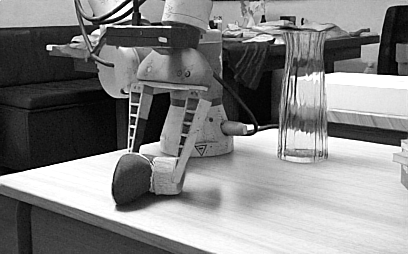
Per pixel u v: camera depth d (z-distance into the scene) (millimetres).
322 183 928
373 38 4096
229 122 1107
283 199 855
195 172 996
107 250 2647
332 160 1061
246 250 682
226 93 3275
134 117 925
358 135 1306
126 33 849
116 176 815
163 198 866
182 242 711
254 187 911
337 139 1220
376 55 4624
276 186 915
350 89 1294
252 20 4471
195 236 724
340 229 742
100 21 1026
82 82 4245
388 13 3392
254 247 690
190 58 859
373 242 702
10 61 4116
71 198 872
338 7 4773
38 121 3705
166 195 879
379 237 717
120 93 1004
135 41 839
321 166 1023
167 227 754
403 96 1225
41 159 3749
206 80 846
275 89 5256
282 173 984
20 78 4161
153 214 801
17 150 3771
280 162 1051
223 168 1018
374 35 4087
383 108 1254
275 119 5284
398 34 3439
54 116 3779
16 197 931
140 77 916
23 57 4178
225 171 999
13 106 3751
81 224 2963
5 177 984
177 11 868
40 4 4415
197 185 925
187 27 873
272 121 5307
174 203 843
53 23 4503
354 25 4707
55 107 3760
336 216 786
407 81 1323
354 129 1310
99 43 1022
